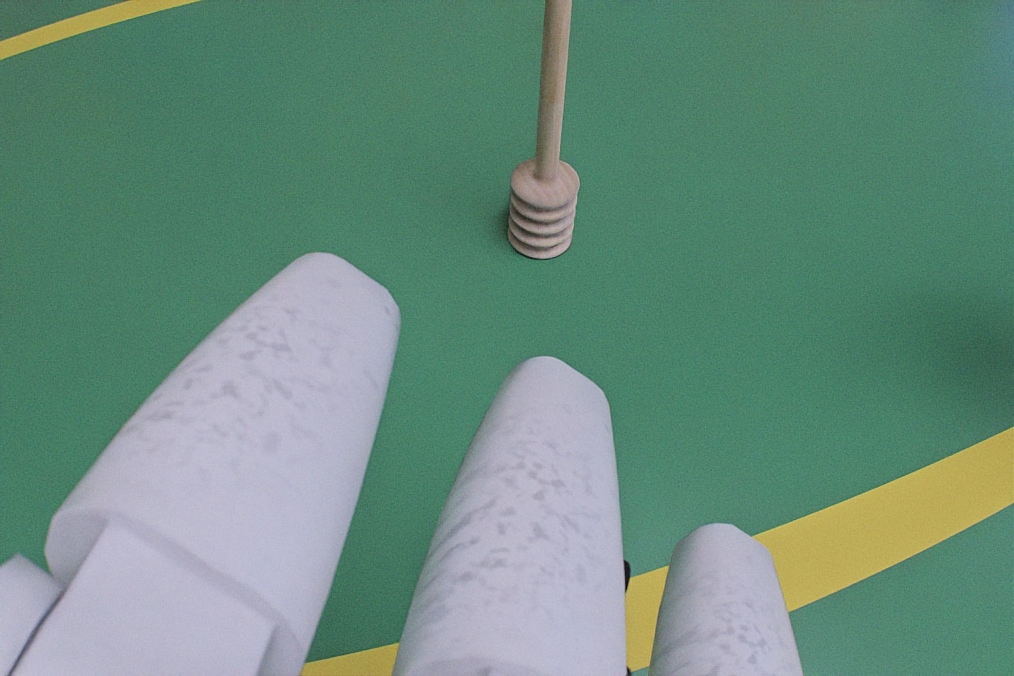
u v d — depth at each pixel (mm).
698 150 268
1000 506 188
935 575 176
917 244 247
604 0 331
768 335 220
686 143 270
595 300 225
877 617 170
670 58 304
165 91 282
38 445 187
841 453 198
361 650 163
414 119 271
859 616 170
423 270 229
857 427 203
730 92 292
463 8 320
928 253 245
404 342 213
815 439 200
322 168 254
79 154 259
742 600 55
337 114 272
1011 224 259
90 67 295
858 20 343
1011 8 387
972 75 325
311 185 249
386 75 288
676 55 305
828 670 162
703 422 202
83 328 211
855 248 244
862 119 289
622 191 253
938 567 177
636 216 246
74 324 212
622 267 233
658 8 329
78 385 199
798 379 211
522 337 216
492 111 275
